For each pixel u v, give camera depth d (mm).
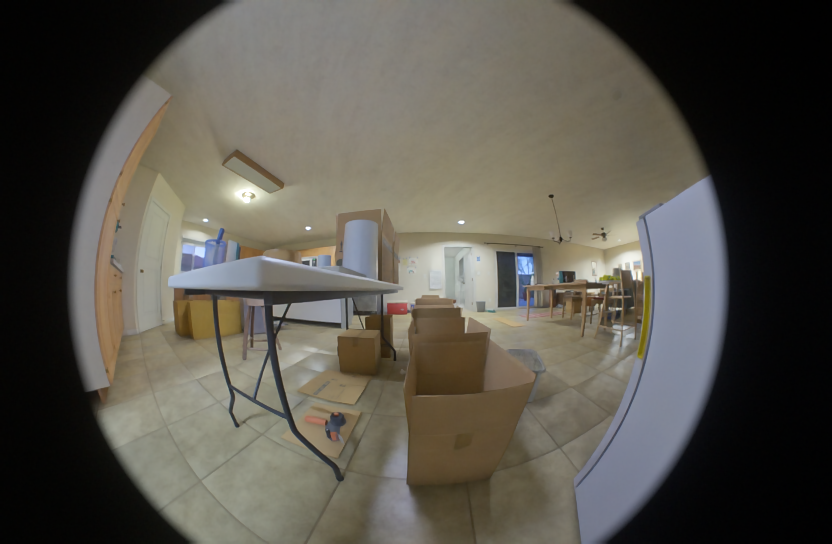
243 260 189
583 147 915
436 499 274
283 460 372
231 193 2134
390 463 484
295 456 423
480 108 1100
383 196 3409
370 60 609
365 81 859
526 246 5376
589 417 350
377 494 308
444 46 425
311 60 471
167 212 1020
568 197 2247
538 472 241
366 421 791
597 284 1496
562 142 1071
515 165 1950
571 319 2614
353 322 3989
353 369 1441
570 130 807
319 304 3331
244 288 189
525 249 5380
